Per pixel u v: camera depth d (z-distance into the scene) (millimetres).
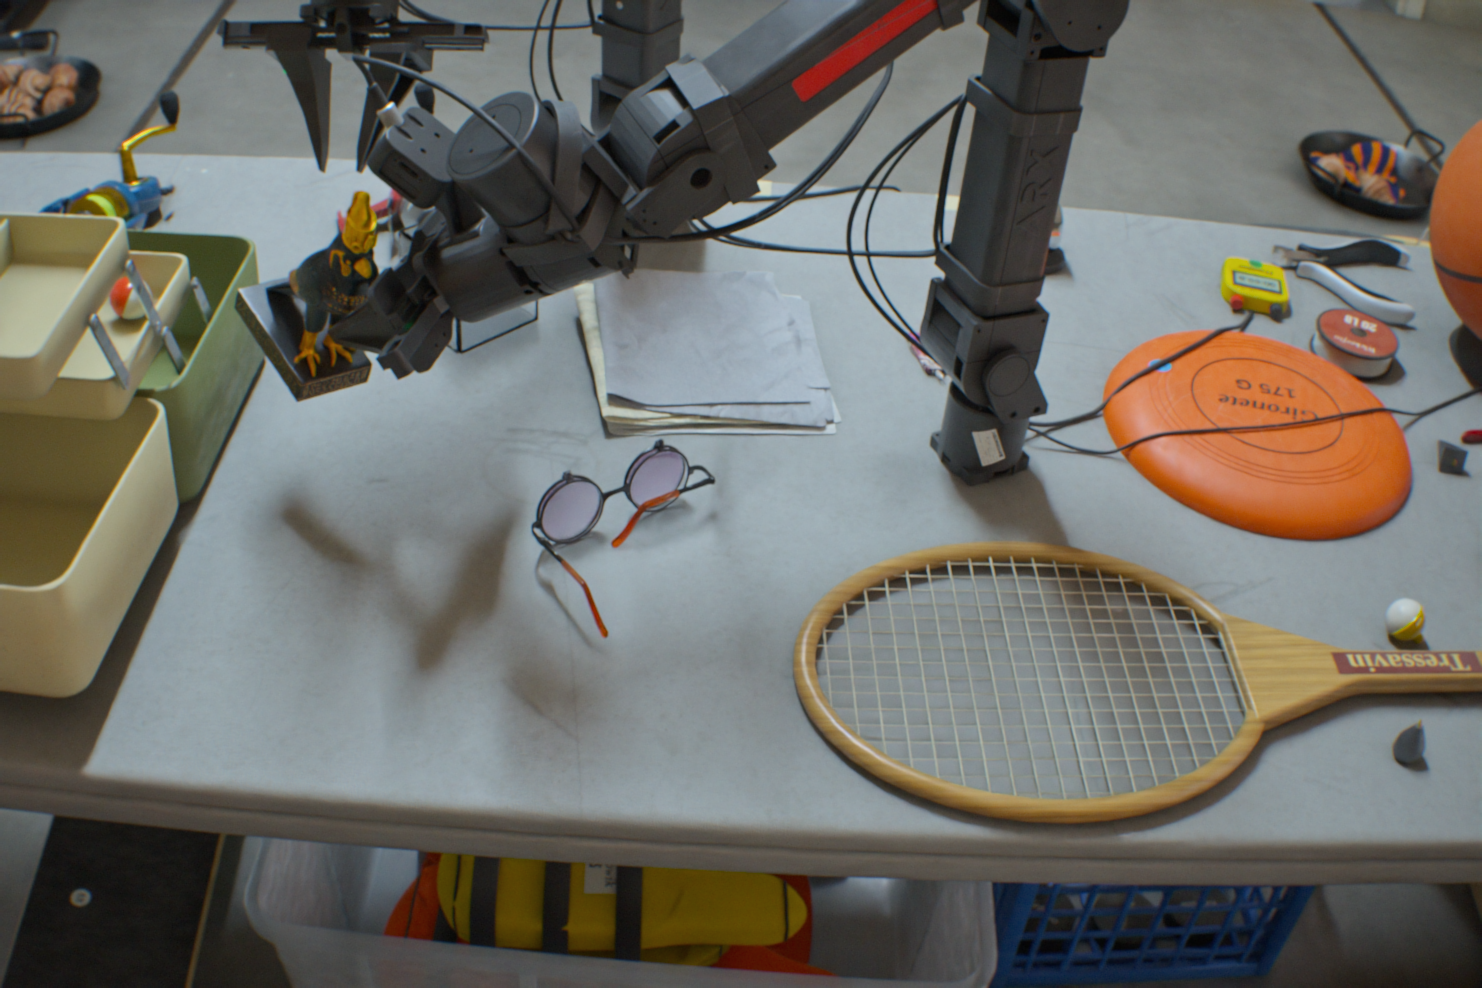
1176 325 1326
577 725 929
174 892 1549
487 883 1473
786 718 947
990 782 919
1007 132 958
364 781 882
